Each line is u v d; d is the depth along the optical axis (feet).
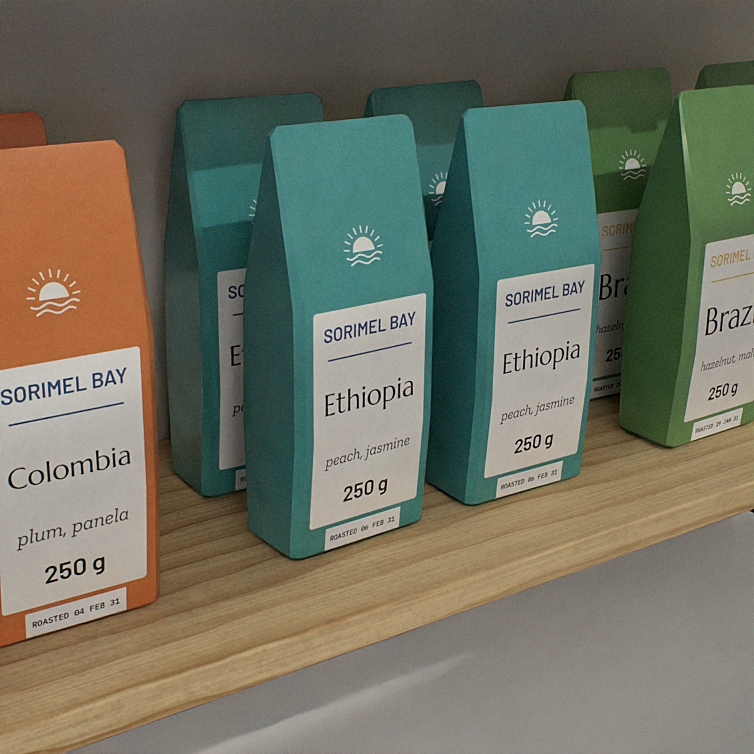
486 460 2.364
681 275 2.553
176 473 2.512
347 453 2.158
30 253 1.787
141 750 2.872
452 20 2.787
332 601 2.073
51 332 1.804
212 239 2.243
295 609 2.047
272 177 2.006
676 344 2.596
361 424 2.156
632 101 2.786
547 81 2.990
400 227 2.132
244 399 2.197
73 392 1.838
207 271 2.243
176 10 2.418
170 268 2.346
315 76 2.631
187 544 2.241
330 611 2.044
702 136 2.518
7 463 1.811
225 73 2.514
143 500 1.953
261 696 3.029
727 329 2.641
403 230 2.135
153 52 2.416
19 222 1.778
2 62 2.261
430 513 2.377
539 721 3.654
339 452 2.146
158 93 2.445
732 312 2.636
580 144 2.344
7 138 2.043
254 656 1.938
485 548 2.255
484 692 3.482
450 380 2.361
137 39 2.391
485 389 2.302
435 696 3.375
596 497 2.459
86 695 1.815
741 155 2.585
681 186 2.513
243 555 2.209
